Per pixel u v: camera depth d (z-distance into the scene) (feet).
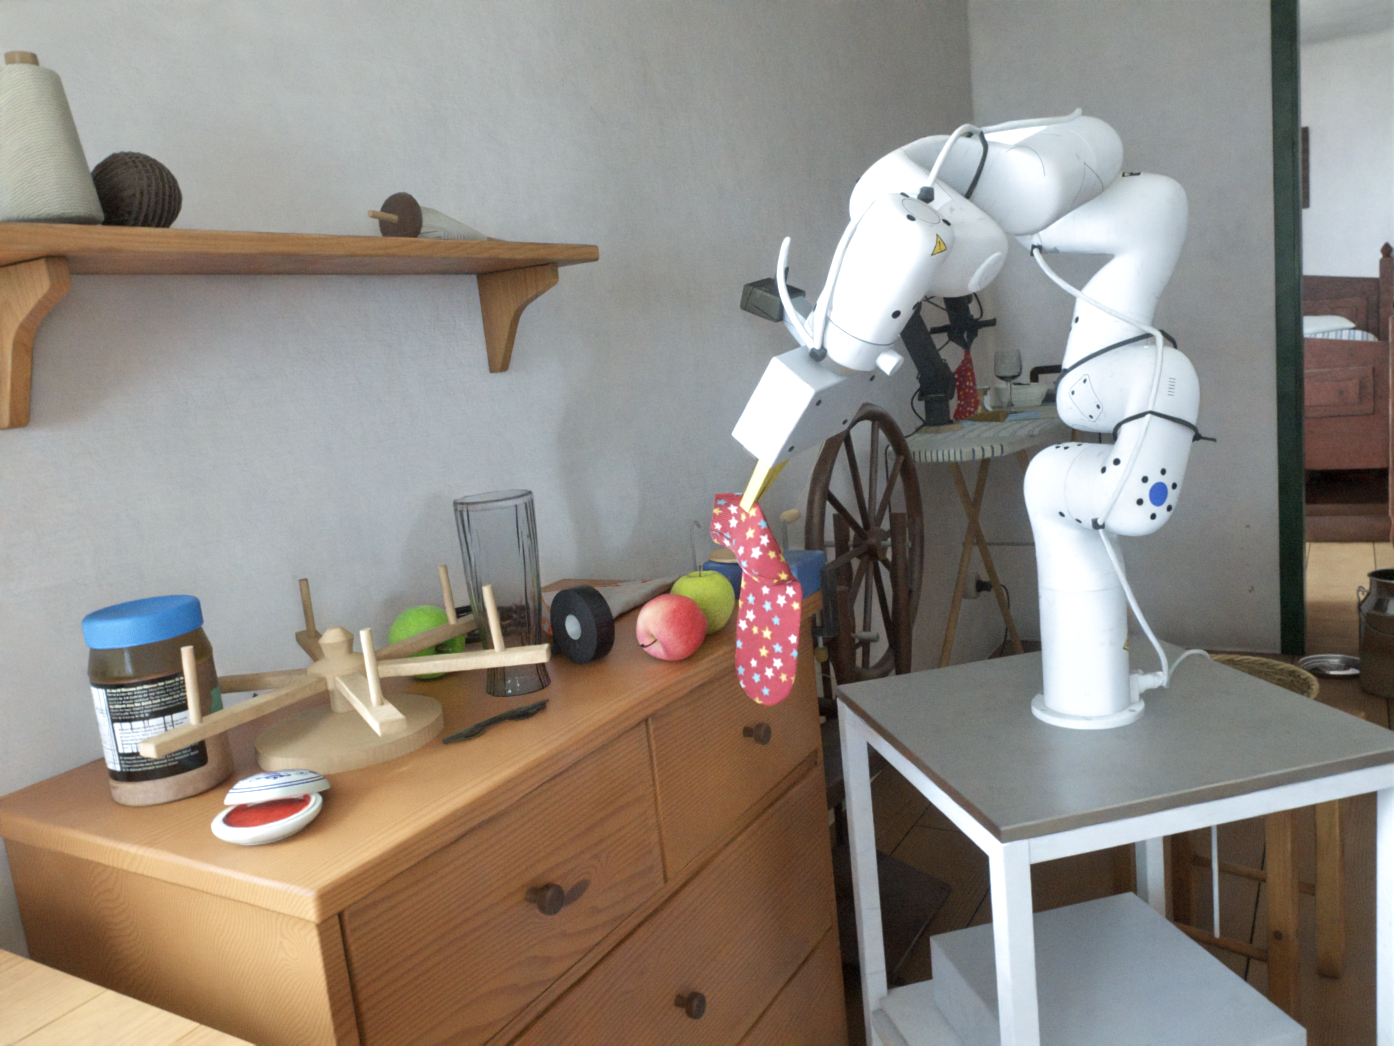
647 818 3.610
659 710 3.562
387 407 4.485
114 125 3.498
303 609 3.708
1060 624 4.001
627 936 3.537
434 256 4.005
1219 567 11.178
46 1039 2.269
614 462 5.866
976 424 9.193
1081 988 4.295
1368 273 19.639
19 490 3.244
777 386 3.001
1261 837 7.413
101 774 3.273
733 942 4.108
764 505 7.365
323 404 4.206
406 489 4.574
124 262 3.202
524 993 3.071
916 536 7.501
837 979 4.935
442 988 2.794
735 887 4.123
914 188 2.907
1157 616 11.583
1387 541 15.077
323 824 2.732
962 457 7.691
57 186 2.957
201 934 2.723
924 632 10.115
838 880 6.949
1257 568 10.999
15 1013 2.380
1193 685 4.301
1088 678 3.984
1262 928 6.367
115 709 2.928
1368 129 19.224
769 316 3.125
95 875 2.935
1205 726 3.886
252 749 3.357
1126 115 10.797
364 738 3.155
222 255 3.278
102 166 3.168
